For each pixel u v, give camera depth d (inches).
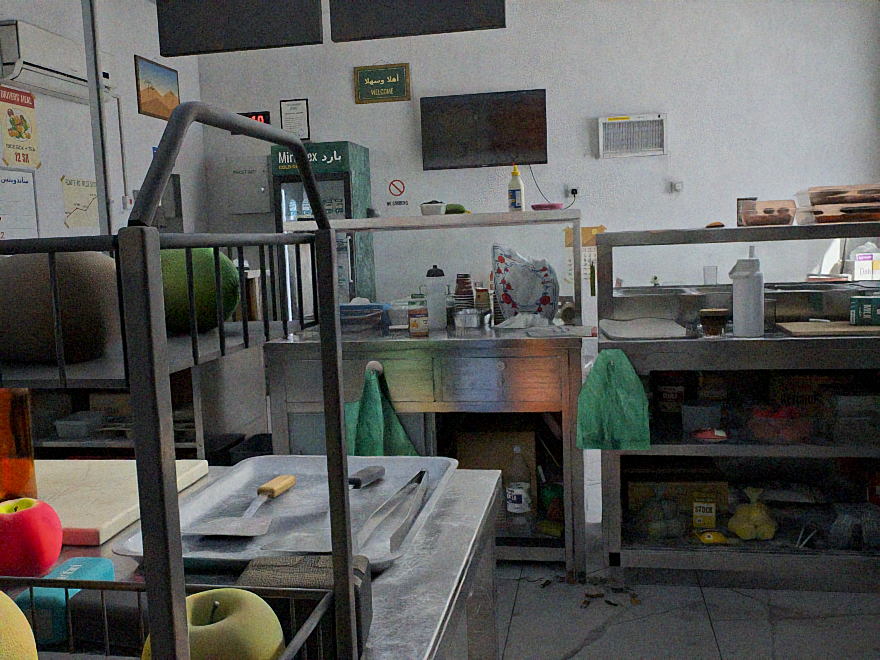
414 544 33.94
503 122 251.68
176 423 129.58
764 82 240.07
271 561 26.43
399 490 38.64
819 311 114.61
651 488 120.63
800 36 236.99
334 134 265.11
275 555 33.13
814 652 91.42
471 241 260.81
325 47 262.55
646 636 96.54
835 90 236.86
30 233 188.12
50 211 195.95
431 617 27.33
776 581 110.05
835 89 236.83
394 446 115.42
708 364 102.22
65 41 188.37
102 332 13.12
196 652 16.52
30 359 13.35
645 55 245.24
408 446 115.25
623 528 115.22
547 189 254.74
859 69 235.12
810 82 237.83
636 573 114.42
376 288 268.16
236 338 15.88
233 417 131.73
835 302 114.11
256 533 34.68
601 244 118.45
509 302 128.38
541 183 254.87
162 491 11.26
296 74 265.23
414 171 261.69
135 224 11.09
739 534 109.04
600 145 246.62
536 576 114.76
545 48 250.25
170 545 11.41
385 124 261.74
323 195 264.13
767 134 241.47
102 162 145.95
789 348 99.97
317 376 116.90
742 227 114.80
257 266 274.81
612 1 245.27
